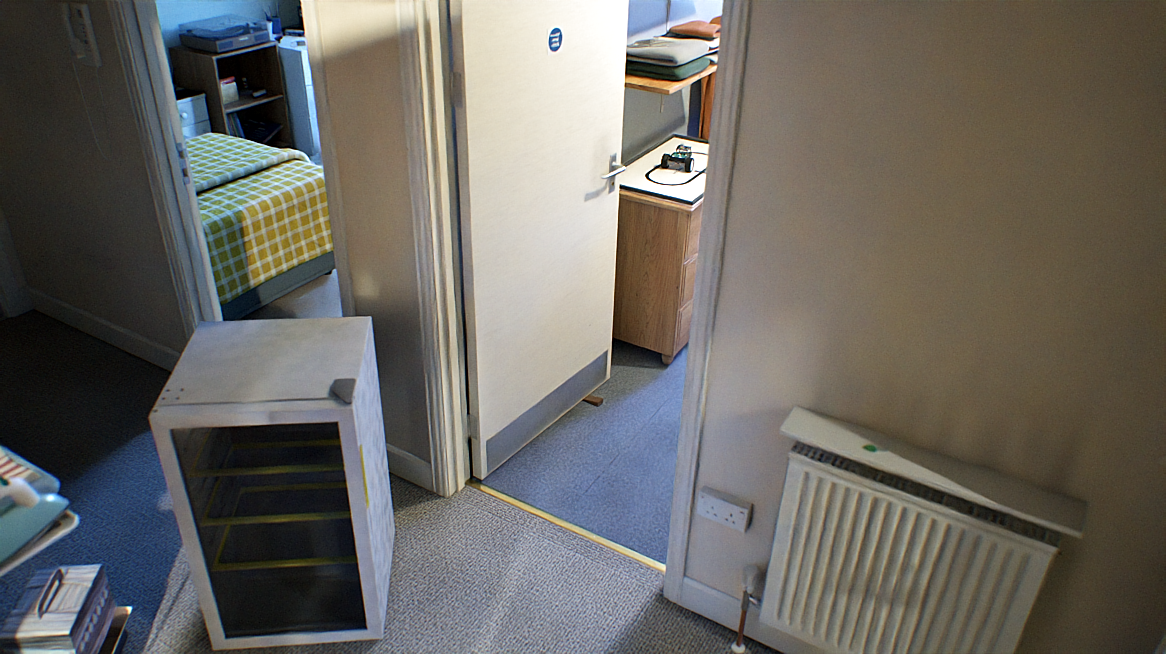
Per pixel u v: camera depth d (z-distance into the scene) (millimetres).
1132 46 1519
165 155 3210
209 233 3774
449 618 2658
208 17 5797
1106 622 2006
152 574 2788
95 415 3503
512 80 2632
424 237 2624
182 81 5651
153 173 3218
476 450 3142
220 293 3883
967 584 2039
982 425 1961
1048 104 1624
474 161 2604
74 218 3683
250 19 6081
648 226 3610
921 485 2061
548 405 3423
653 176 3757
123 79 3090
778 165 1953
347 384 2218
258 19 6137
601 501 3122
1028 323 1813
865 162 1848
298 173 4281
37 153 3615
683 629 2638
